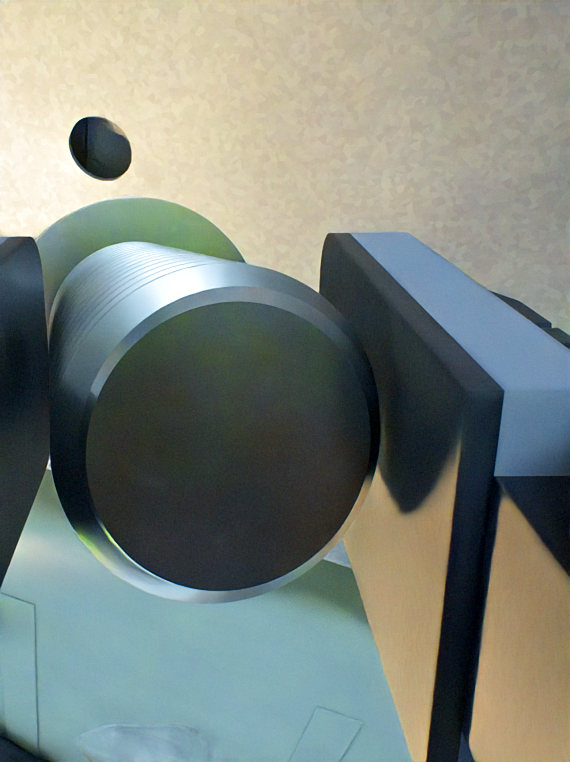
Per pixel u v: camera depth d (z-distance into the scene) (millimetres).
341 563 291
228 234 217
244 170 204
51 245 81
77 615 390
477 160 183
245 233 215
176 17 184
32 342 64
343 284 57
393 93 180
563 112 171
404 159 189
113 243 83
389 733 368
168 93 197
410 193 193
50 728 489
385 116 184
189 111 198
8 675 457
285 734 400
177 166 209
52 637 413
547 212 186
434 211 194
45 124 213
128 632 385
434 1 166
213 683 391
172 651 384
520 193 185
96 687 434
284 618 341
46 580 379
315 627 338
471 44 168
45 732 495
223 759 439
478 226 193
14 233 241
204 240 84
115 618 381
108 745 477
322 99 186
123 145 216
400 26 171
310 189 201
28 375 62
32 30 198
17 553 372
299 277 219
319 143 193
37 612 401
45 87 206
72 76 202
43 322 69
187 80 193
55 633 409
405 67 176
